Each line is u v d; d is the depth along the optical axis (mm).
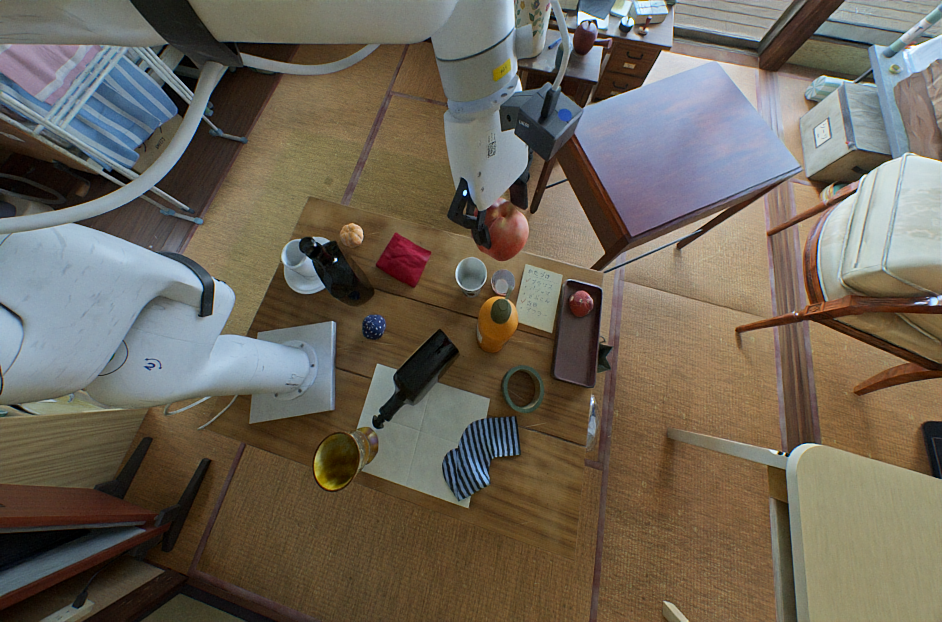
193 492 1144
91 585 964
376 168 1614
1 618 810
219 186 1589
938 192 858
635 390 1259
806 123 1622
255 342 462
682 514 1126
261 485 1170
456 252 688
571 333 625
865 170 1412
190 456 1204
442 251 689
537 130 208
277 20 101
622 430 1214
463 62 206
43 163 1649
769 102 1722
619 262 1433
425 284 665
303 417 586
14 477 915
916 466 1164
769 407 1234
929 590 637
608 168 914
